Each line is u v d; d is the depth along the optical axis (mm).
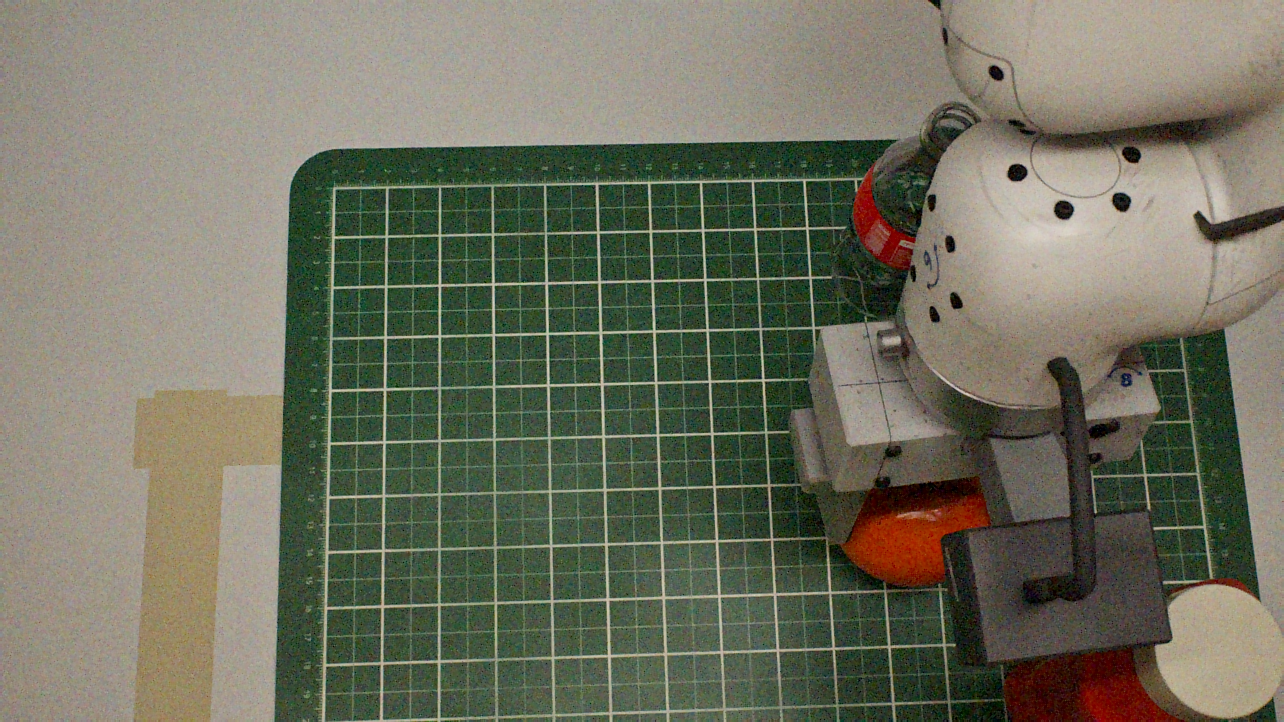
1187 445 786
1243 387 799
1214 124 517
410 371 780
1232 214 515
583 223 804
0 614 744
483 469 768
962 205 517
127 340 781
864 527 715
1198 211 515
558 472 770
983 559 552
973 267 515
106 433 768
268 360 781
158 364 778
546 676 744
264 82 820
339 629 745
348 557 755
